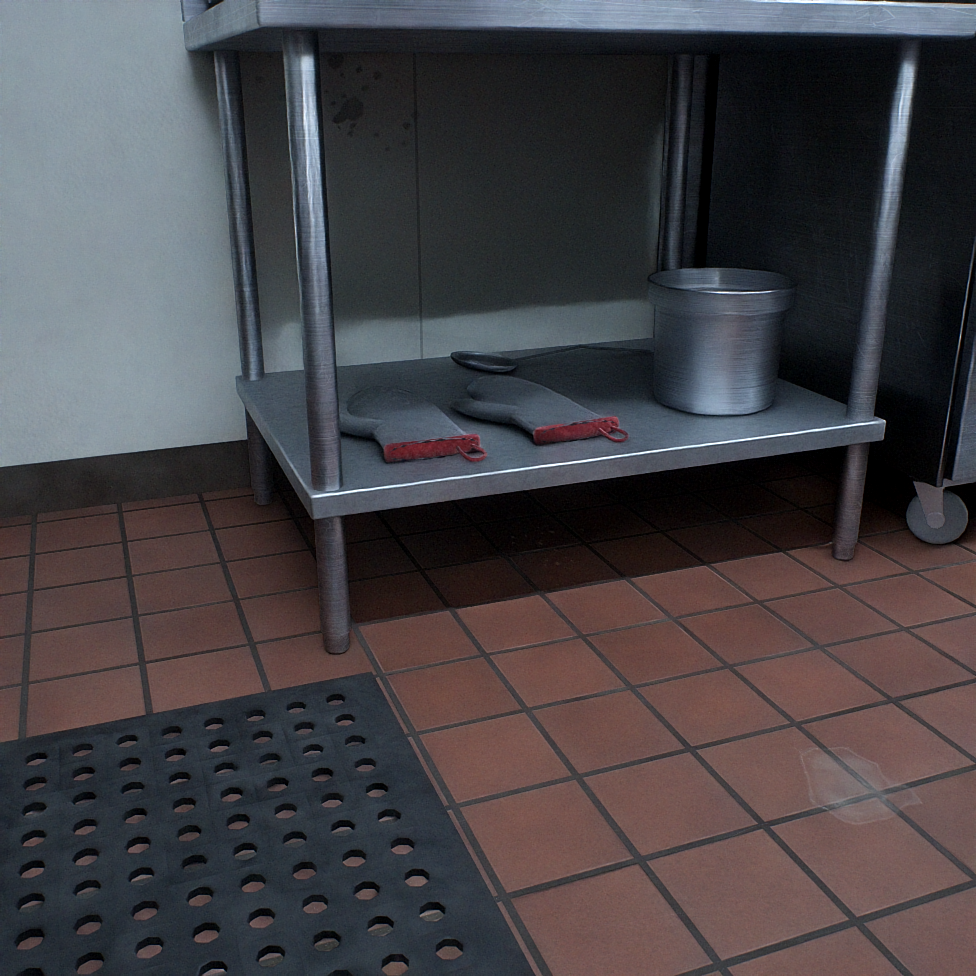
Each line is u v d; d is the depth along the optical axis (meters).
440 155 2.057
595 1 1.268
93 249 1.890
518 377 1.963
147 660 1.485
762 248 2.111
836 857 1.099
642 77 2.152
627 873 1.077
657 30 1.308
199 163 1.906
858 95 1.802
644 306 2.328
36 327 1.898
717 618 1.597
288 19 1.154
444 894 1.036
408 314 2.140
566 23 1.264
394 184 2.043
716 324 1.660
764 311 1.645
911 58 1.508
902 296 1.765
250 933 0.988
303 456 1.541
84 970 0.961
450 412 1.750
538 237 2.185
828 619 1.593
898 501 2.049
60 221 1.856
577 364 2.055
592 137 2.156
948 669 1.455
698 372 1.697
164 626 1.579
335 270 2.057
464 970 0.946
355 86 1.958
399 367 2.037
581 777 1.228
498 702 1.380
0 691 1.409
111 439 2.010
